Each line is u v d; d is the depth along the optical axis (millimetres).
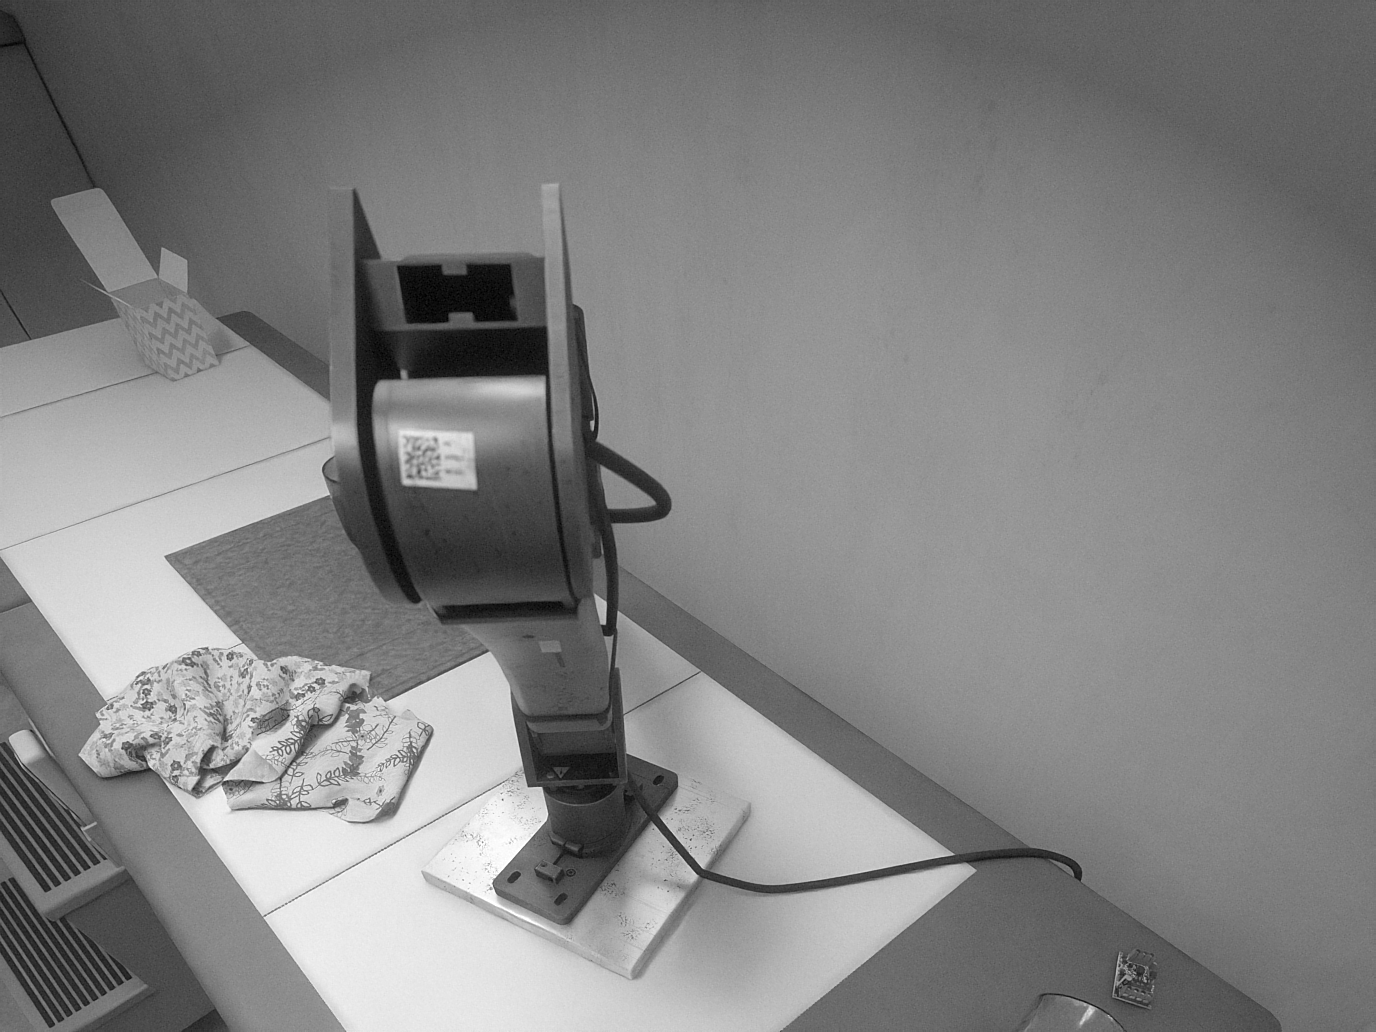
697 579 852
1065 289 444
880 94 457
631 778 553
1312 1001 588
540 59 618
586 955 559
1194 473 448
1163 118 374
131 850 622
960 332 500
